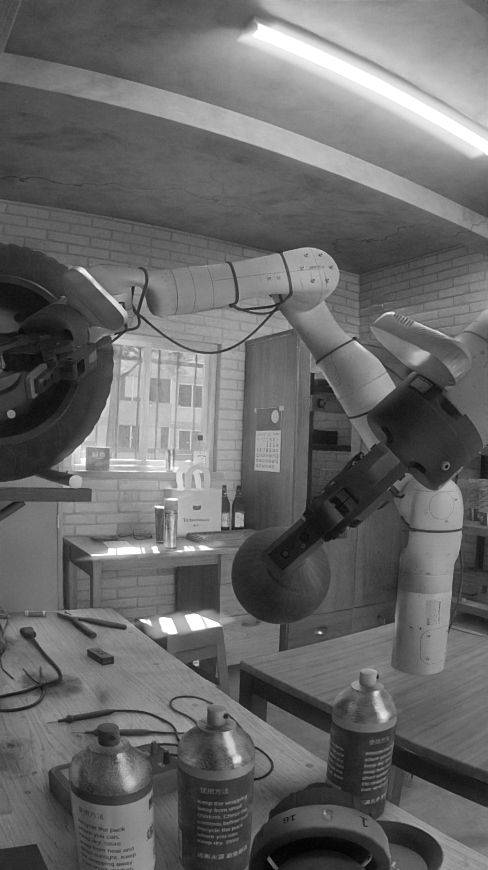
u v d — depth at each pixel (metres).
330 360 0.909
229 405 3.584
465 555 3.271
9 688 0.839
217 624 2.376
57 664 0.969
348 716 0.518
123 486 3.231
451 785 0.598
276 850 0.188
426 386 0.375
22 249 1.444
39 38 1.504
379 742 0.512
